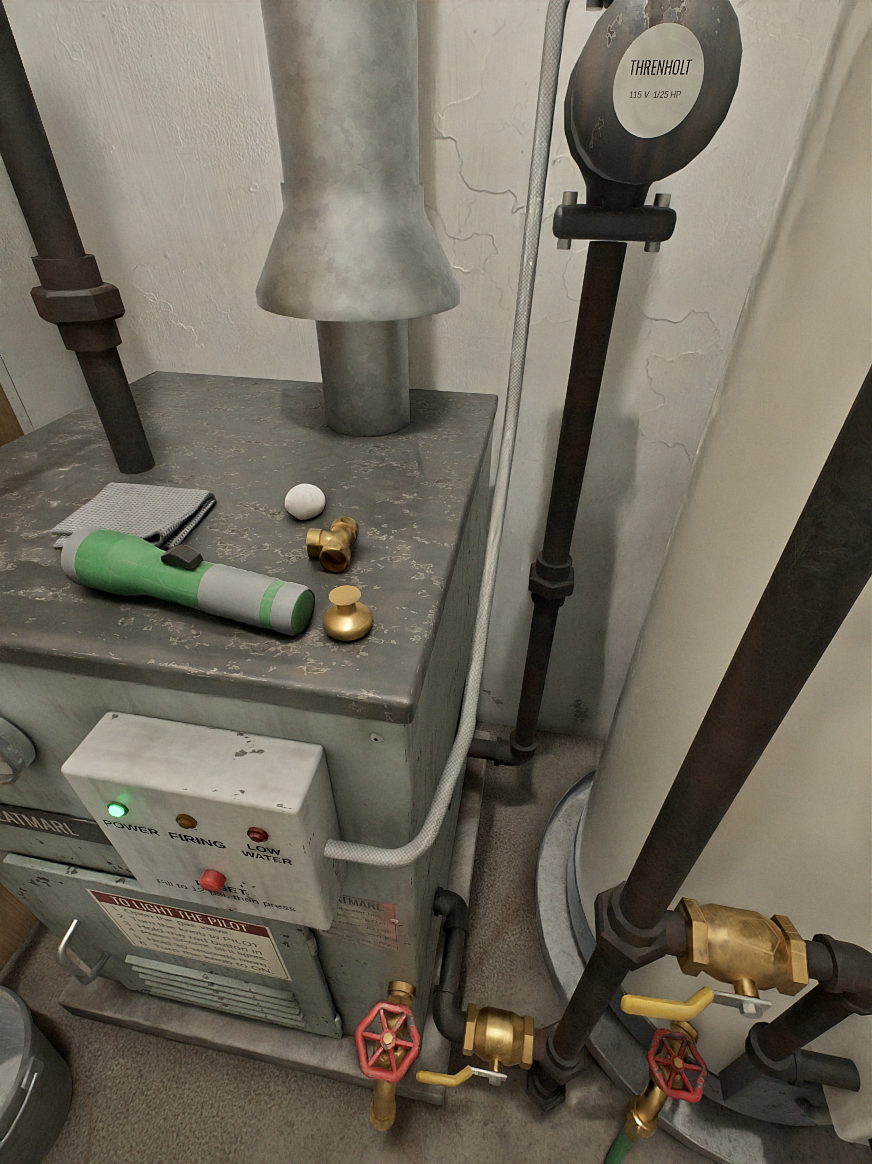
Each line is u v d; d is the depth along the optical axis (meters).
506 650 1.133
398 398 0.601
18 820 0.505
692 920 0.361
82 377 0.898
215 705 0.344
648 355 0.753
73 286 0.427
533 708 0.833
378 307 0.483
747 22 0.554
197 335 0.849
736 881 0.506
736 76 0.308
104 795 0.340
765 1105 0.629
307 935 0.535
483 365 0.800
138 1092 0.763
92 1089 0.764
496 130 0.639
